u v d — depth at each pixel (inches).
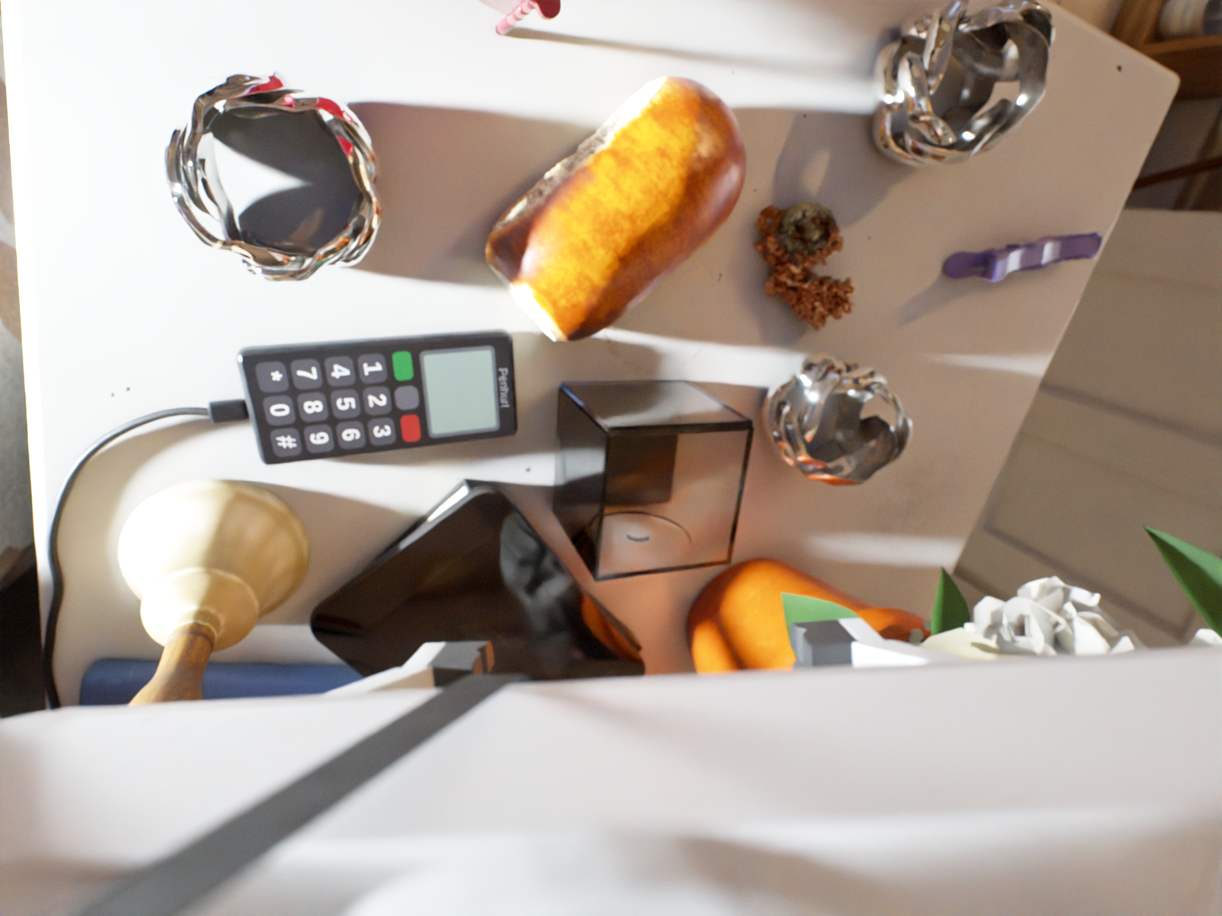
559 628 15.39
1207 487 44.13
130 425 11.50
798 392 16.39
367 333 12.44
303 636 14.47
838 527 18.76
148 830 2.69
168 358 11.50
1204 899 2.06
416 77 11.10
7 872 2.60
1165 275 45.42
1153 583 48.10
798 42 13.00
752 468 16.85
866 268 15.63
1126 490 49.32
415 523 14.23
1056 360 53.48
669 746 3.02
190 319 11.38
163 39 9.84
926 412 18.14
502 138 11.90
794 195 14.27
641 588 17.18
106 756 3.35
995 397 18.83
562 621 15.34
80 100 9.80
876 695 3.35
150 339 11.30
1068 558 53.83
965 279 16.77
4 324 16.09
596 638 15.89
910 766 2.72
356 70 10.78
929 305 16.71
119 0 9.51
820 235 13.99
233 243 9.26
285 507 13.08
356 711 3.64
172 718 3.73
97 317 10.92
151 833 2.67
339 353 11.88
